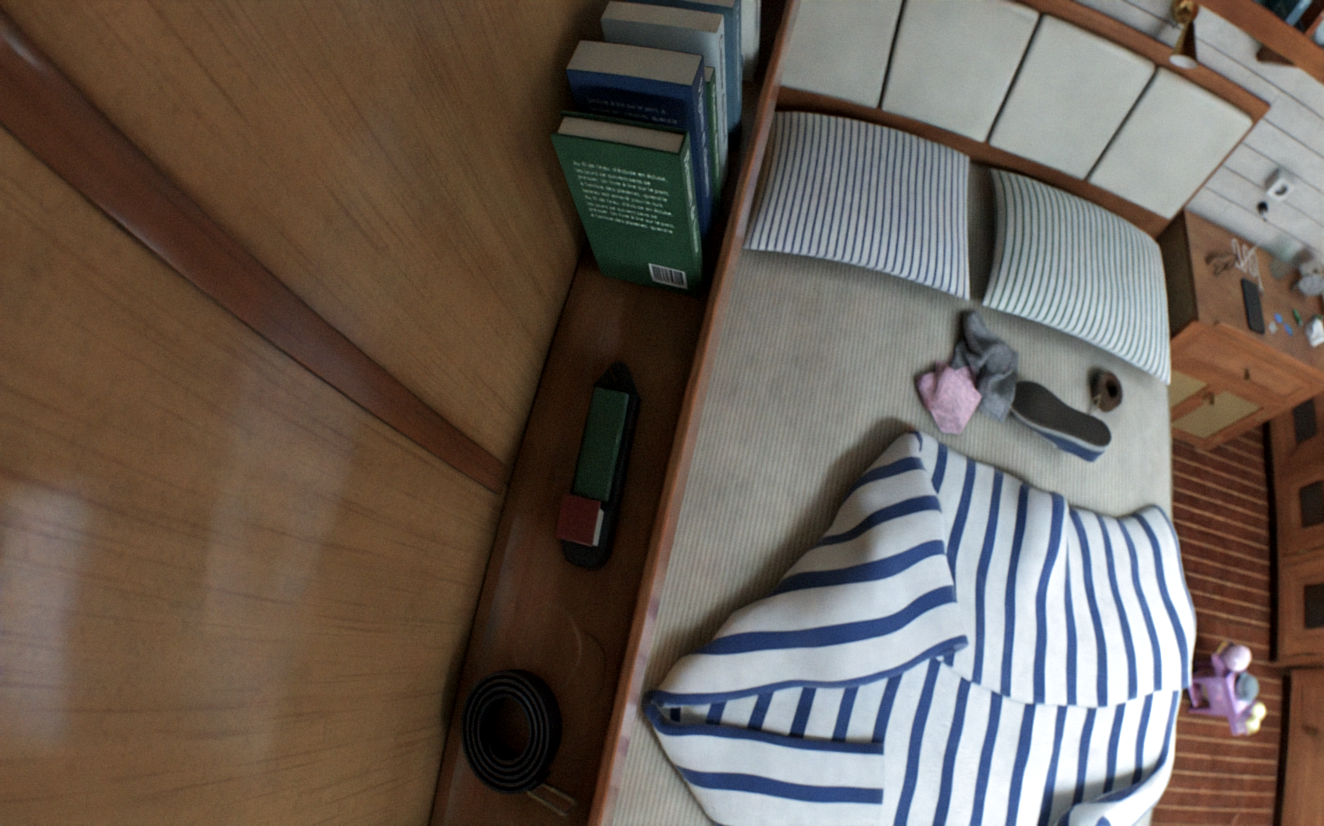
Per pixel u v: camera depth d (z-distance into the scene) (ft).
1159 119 3.568
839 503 3.899
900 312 4.306
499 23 1.075
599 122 1.272
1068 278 3.943
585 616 1.501
